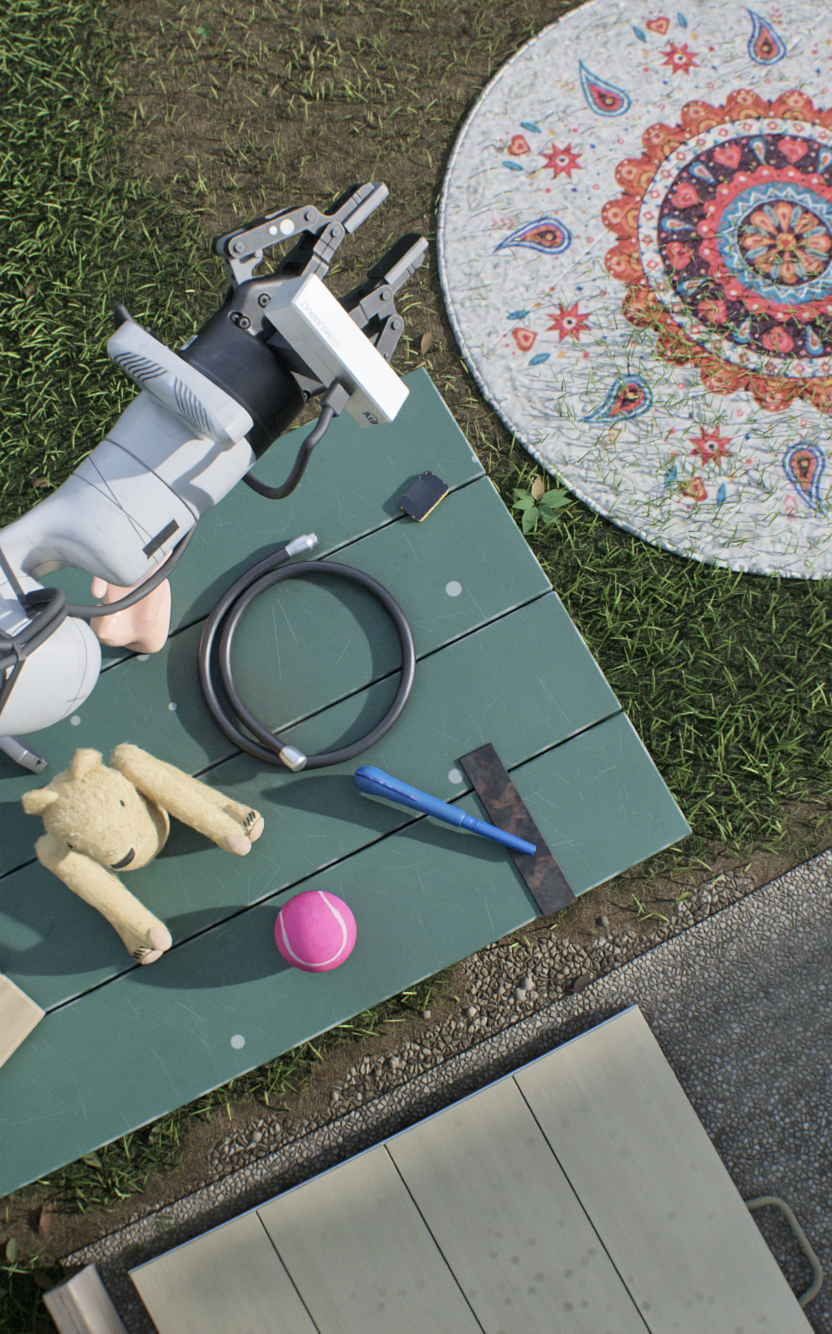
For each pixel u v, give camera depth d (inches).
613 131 75.96
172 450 29.01
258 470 48.98
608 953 66.69
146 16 78.99
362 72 77.61
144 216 75.98
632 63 76.90
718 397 72.28
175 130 77.15
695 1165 63.22
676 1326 61.65
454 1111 64.12
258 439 29.99
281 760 46.25
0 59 78.71
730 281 73.47
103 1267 64.04
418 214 75.46
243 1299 62.53
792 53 76.90
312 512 48.59
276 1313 62.36
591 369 72.85
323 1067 65.96
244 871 46.00
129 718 47.22
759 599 70.21
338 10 78.63
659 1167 63.26
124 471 28.92
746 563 70.37
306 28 78.41
